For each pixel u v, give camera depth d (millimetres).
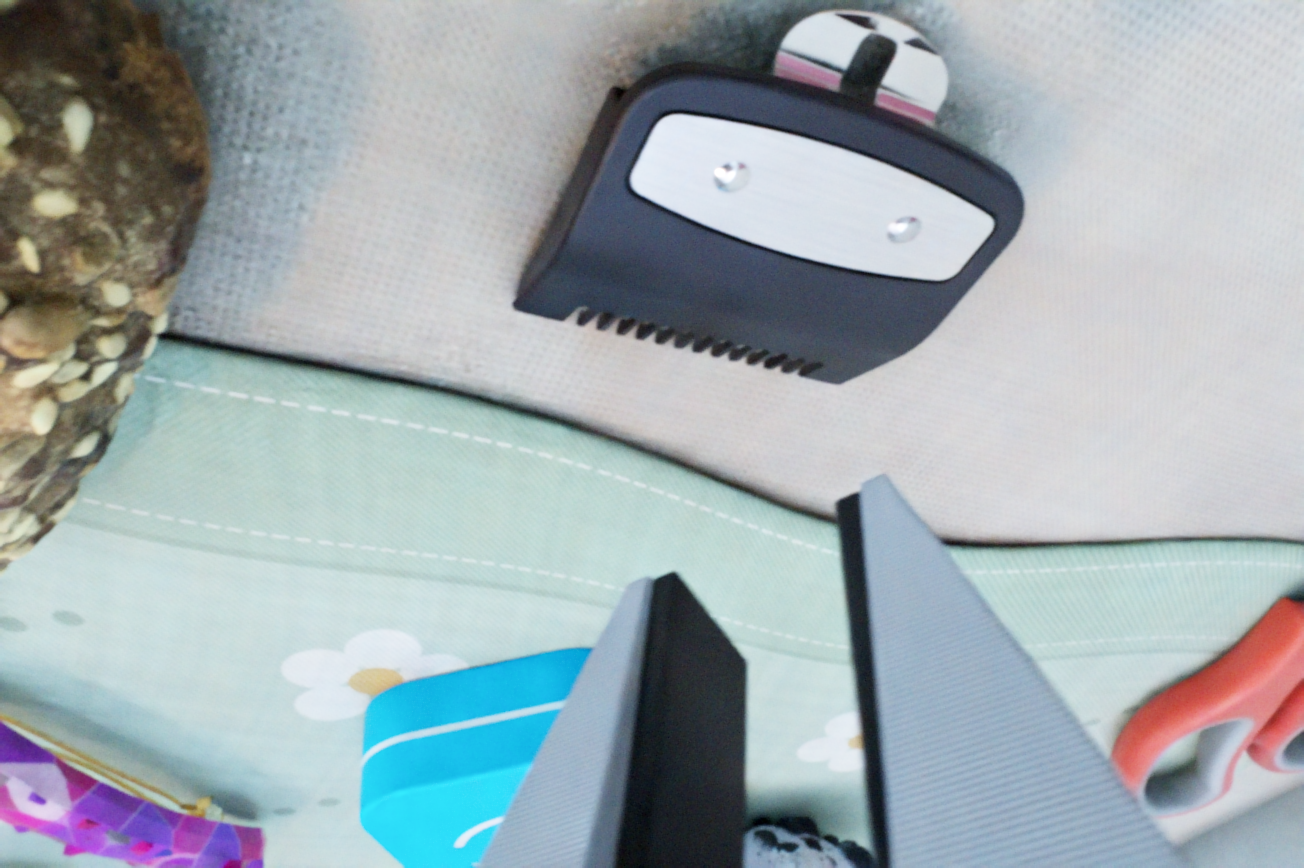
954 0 104
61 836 178
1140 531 188
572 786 53
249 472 140
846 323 122
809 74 103
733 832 57
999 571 188
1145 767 245
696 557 171
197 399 129
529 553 164
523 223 118
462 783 175
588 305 121
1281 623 210
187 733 194
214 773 207
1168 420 164
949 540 182
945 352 145
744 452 156
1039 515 180
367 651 180
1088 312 142
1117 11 107
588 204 104
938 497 172
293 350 128
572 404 143
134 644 169
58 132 78
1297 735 270
